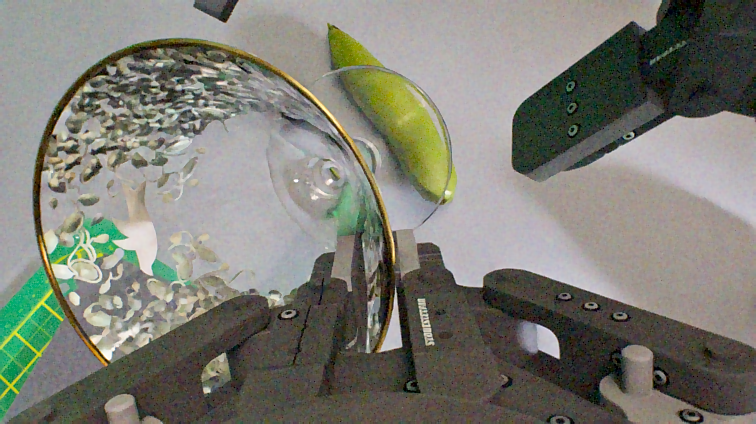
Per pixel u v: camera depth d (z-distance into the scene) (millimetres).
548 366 137
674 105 120
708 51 107
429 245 179
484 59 464
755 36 103
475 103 450
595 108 131
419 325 110
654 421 97
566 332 119
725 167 413
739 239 394
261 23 497
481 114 447
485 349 95
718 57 108
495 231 412
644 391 103
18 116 486
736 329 374
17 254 440
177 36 501
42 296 423
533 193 420
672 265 392
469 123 445
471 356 93
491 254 406
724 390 95
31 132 479
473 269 404
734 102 117
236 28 498
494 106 448
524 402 95
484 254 407
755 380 94
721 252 392
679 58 115
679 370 100
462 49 469
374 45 479
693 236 398
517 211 416
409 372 107
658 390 104
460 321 110
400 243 172
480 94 453
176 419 120
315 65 477
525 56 461
